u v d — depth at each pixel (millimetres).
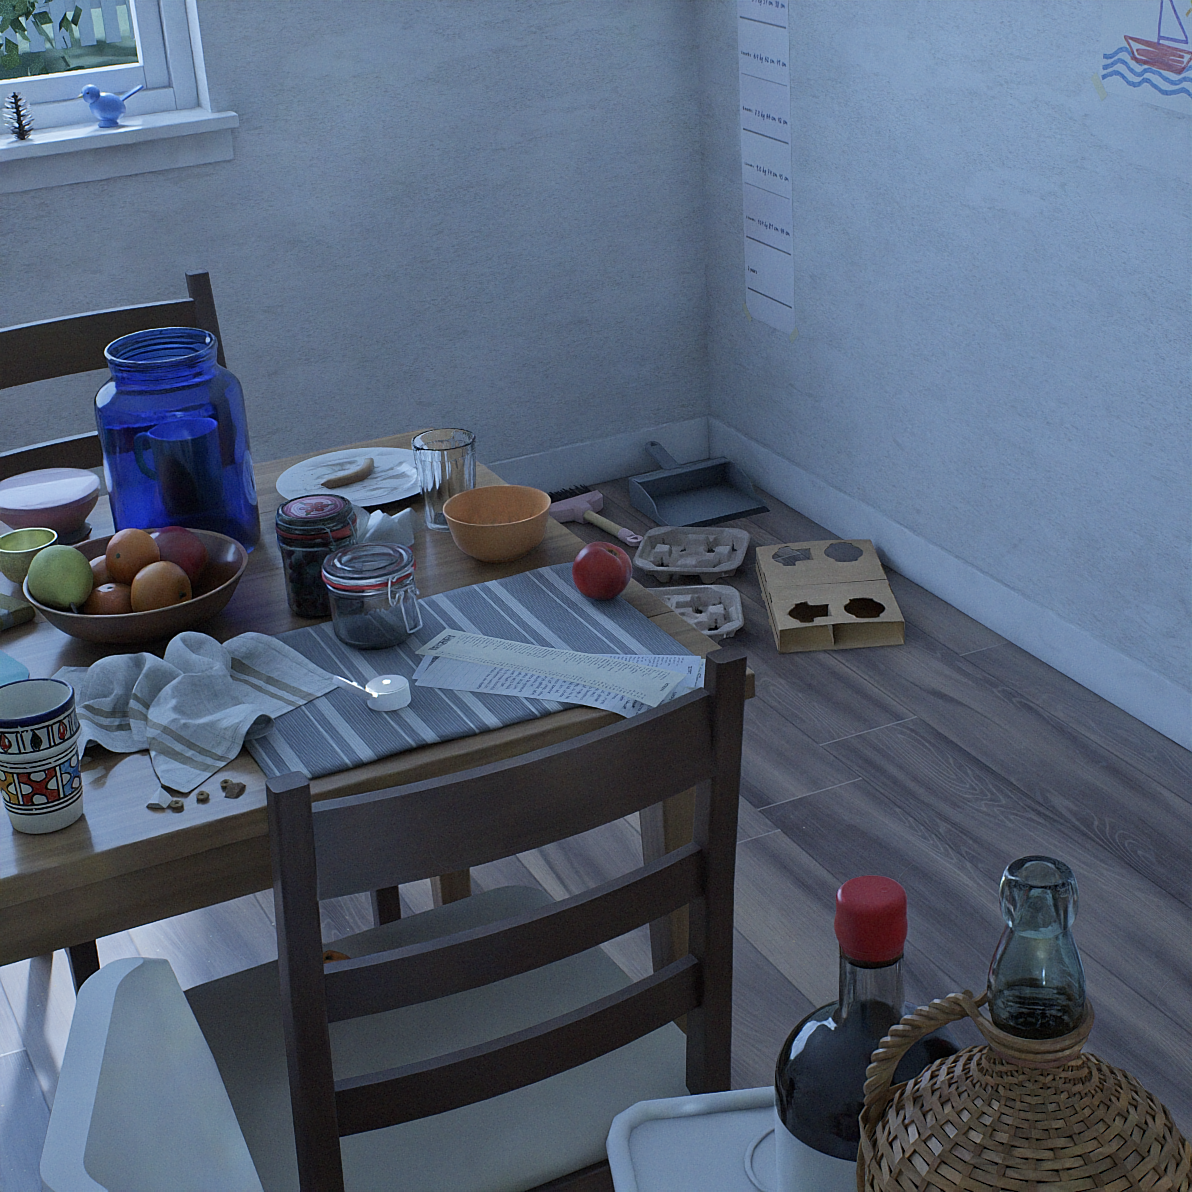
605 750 1619
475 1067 1716
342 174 4114
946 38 3544
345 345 4241
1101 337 3347
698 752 1681
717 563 4124
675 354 4582
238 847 1907
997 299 3580
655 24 4291
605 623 2145
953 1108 1023
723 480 4553
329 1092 1660
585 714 1972
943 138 3617
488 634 2141
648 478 4434
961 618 3863
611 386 4540
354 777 1887
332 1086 1660
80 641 2190
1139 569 3394
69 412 4043
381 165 4142
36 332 2753
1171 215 3130
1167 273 3167
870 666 3706
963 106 3543
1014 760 3370
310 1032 1625
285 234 4106
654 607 2182
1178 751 3365
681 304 4545
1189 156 3065
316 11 3981
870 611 3909
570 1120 1870
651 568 4064
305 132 4053
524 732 1946
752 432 4511
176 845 1823
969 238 3614
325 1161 1690
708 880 1761
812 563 4007
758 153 4211
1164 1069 2635
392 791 1557
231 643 2082
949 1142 1011
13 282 3912
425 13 4074
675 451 4653
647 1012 1792
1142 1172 996
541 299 4395
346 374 4263
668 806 2077
